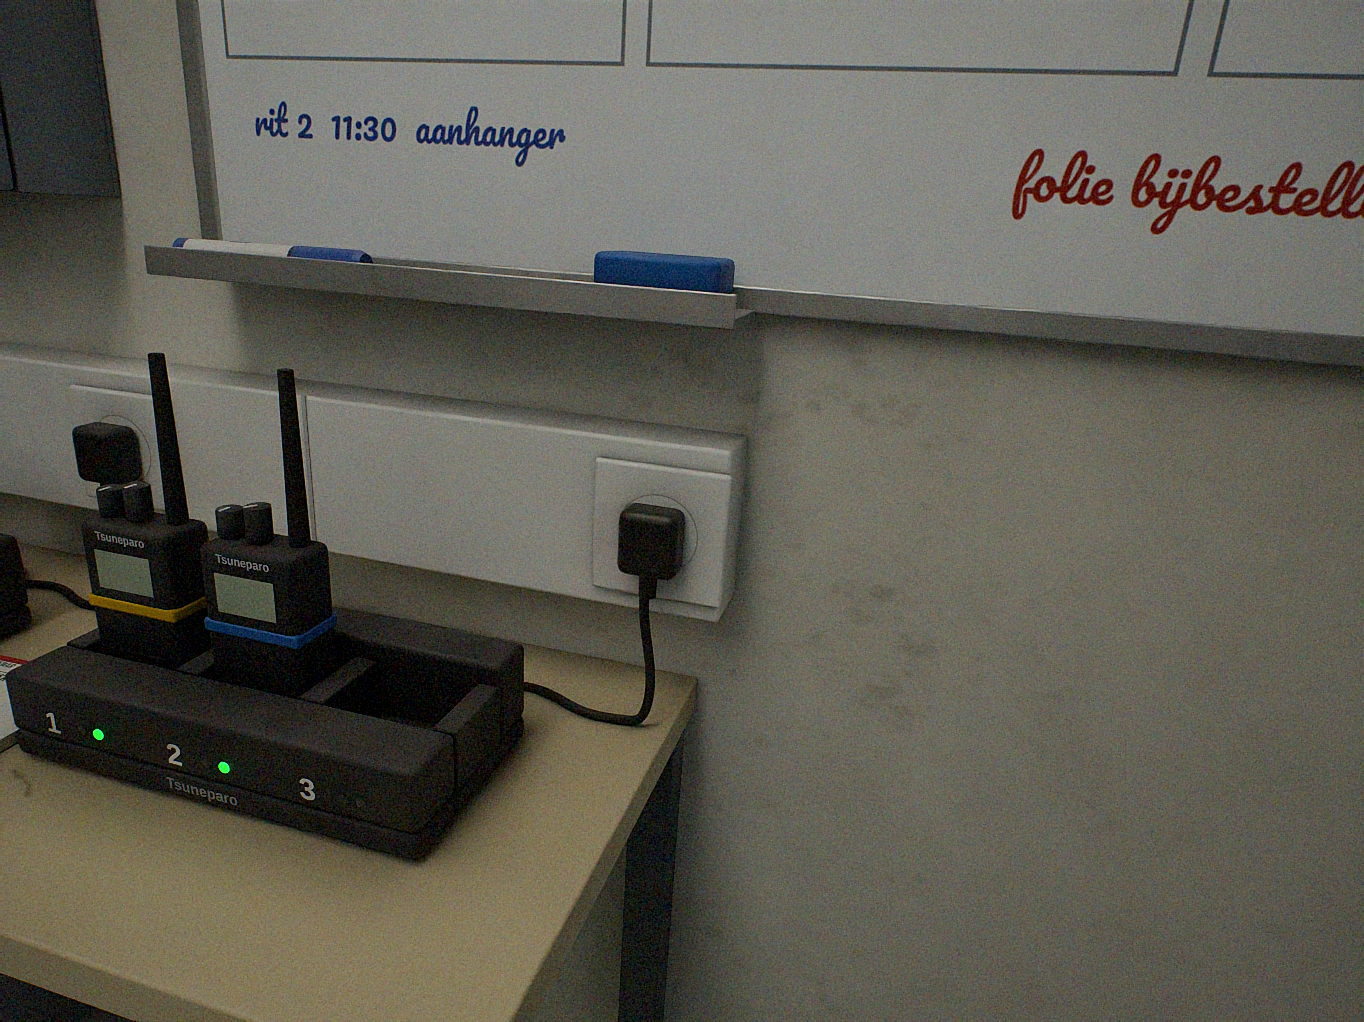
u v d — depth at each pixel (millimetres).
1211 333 437
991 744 552
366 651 484
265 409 573
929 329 489
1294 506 464
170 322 635
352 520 580
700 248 500
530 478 532
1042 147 437
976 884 585
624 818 455
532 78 498
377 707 490
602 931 691
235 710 428
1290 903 528
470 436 536
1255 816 518
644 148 492
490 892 395
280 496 591
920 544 527
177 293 626
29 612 596
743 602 572
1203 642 497
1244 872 530
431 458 548
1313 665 485
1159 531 487
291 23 529
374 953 359
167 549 451
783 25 454
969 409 496
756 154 476
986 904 587
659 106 483
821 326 506
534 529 542
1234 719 505
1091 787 542
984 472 504
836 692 572
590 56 486
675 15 467
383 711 494
